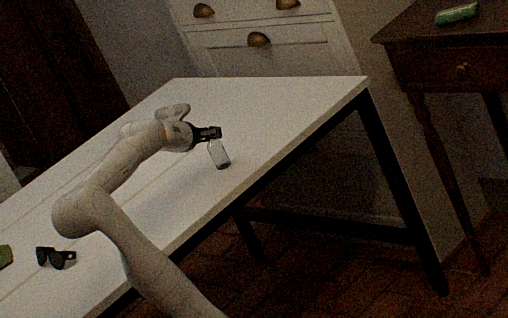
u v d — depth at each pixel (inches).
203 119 116.76
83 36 174.36
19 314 92.64
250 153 102.81
